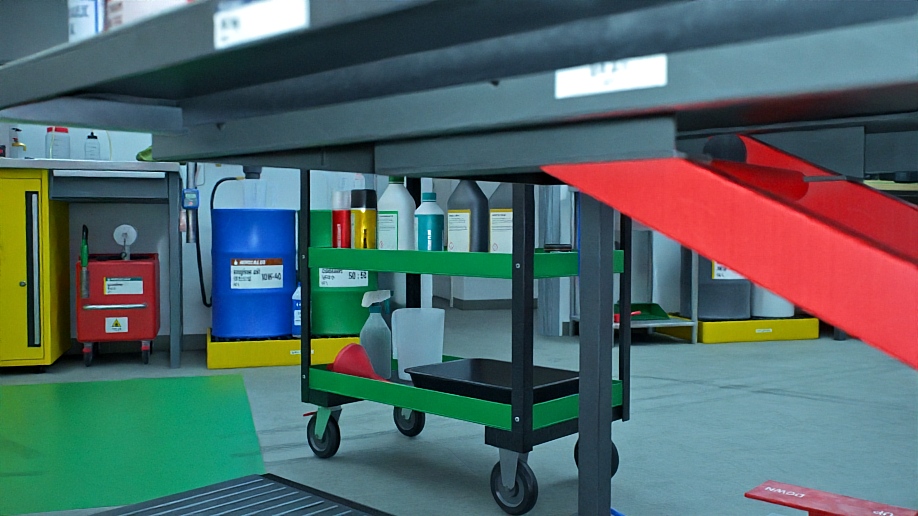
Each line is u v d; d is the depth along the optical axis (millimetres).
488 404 1805
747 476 2110
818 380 3447
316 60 704
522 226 1725
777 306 4779
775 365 3820
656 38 532
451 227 1930
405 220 2048
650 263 4959
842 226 645
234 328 3788
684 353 4177
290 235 3904
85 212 4077
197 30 530
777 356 4089
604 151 737
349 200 2211
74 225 4065
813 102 879
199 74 769
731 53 505
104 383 3326
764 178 948
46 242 3515
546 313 4842
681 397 3092
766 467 2190
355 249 2087
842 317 620
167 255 4197
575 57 574
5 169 3459
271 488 1860
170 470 2143
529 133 793
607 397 1687
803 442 2447
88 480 2057
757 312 4826
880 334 603
